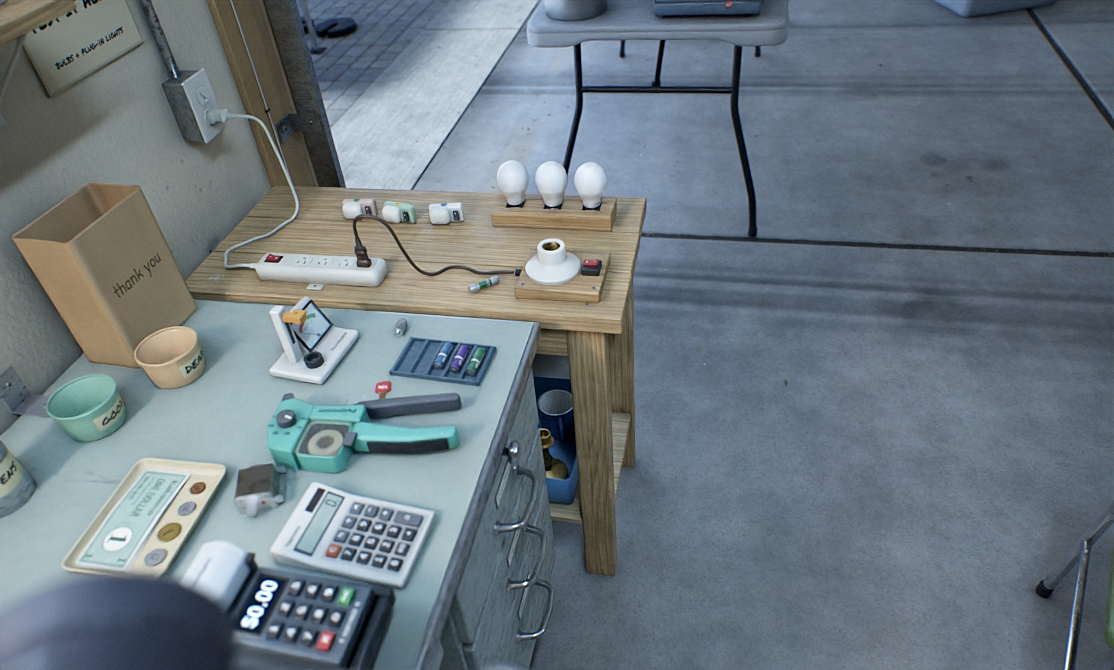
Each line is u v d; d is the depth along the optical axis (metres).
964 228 2.618
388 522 0.917
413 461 1.007
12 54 1.105
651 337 2.327
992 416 1.980
